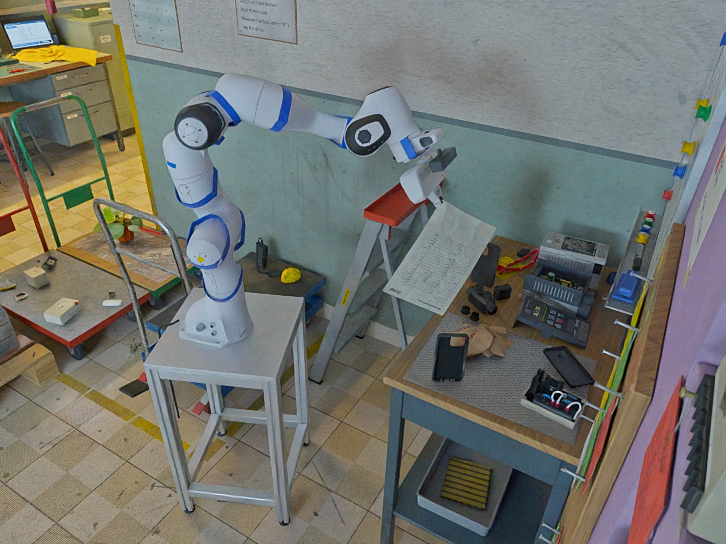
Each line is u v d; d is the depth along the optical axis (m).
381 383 2.545
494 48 1.855
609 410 0.731
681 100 1.653
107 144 4.941
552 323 1.600
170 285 2.875
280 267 2.824
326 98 2.288
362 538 1.917
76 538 1.890
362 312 2.612
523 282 1.839
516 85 1.876
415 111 2.111
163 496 2.032
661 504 0.330
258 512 1.989
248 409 2.392
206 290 1.604
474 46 1.885
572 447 1.275
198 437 2.261
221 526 1.941
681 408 0.394
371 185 2.381
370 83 2.152
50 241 3.520
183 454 1.835
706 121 1.049
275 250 2.893
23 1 4.403
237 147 2.680
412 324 2.645
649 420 0.533
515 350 1.553
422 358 1.515
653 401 0.552
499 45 1.842
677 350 0.508
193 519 1.960
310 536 1.918
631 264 1.382
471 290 1.710
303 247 2.775
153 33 2.601
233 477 2.108
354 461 2.183
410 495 1.817
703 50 1.569
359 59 2.128
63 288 2.786
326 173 2.476
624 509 0.504
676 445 0.367
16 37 4.304
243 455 2.193
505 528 1.728
